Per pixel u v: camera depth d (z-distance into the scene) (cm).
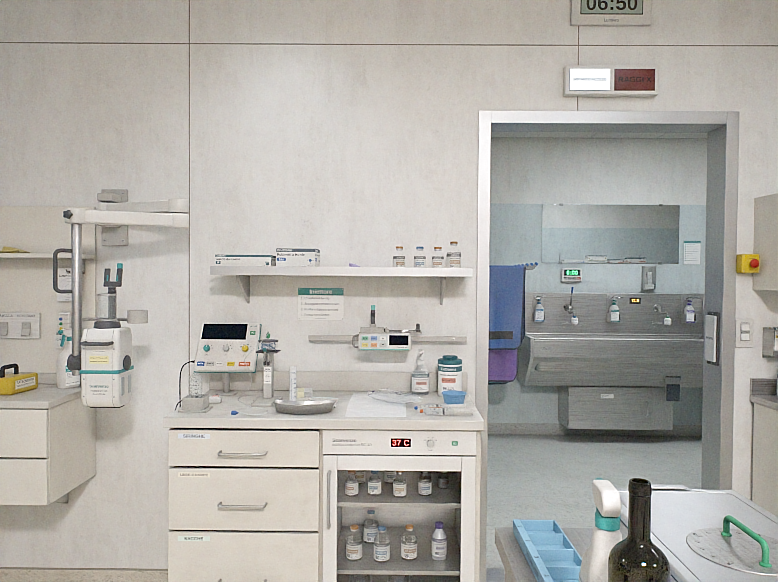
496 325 448.6
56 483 251.4
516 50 279.3
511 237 556.2
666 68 278.9
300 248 264.3
